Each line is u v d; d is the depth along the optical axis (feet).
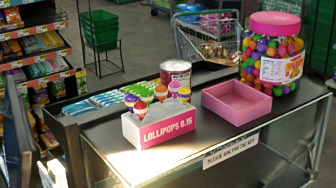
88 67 15.273
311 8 13.185
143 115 2.523
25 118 3.015
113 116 2.993
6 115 3.278
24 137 2.549
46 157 9.440
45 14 8.797
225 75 3.560
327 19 12.808
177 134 2.737
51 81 9.438
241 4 17.246
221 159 2.715
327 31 12.943
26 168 2.444
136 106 2.495
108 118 2.973
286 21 3.056
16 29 8.089
